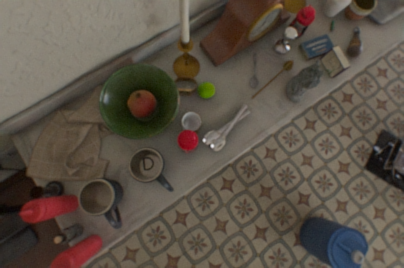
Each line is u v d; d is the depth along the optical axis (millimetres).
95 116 721
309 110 1766
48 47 539
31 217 513
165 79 704
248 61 810
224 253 1525
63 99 709
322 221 1436
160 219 1547
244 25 661
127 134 657
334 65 774
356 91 1822
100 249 662
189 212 1568
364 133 1752
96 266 1469
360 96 1813
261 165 1659
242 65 805
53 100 685
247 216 1581
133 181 705
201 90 725
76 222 673
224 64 802
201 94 731
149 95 687
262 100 782
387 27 870
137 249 1502
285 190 1632
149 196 699
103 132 730
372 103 1806
